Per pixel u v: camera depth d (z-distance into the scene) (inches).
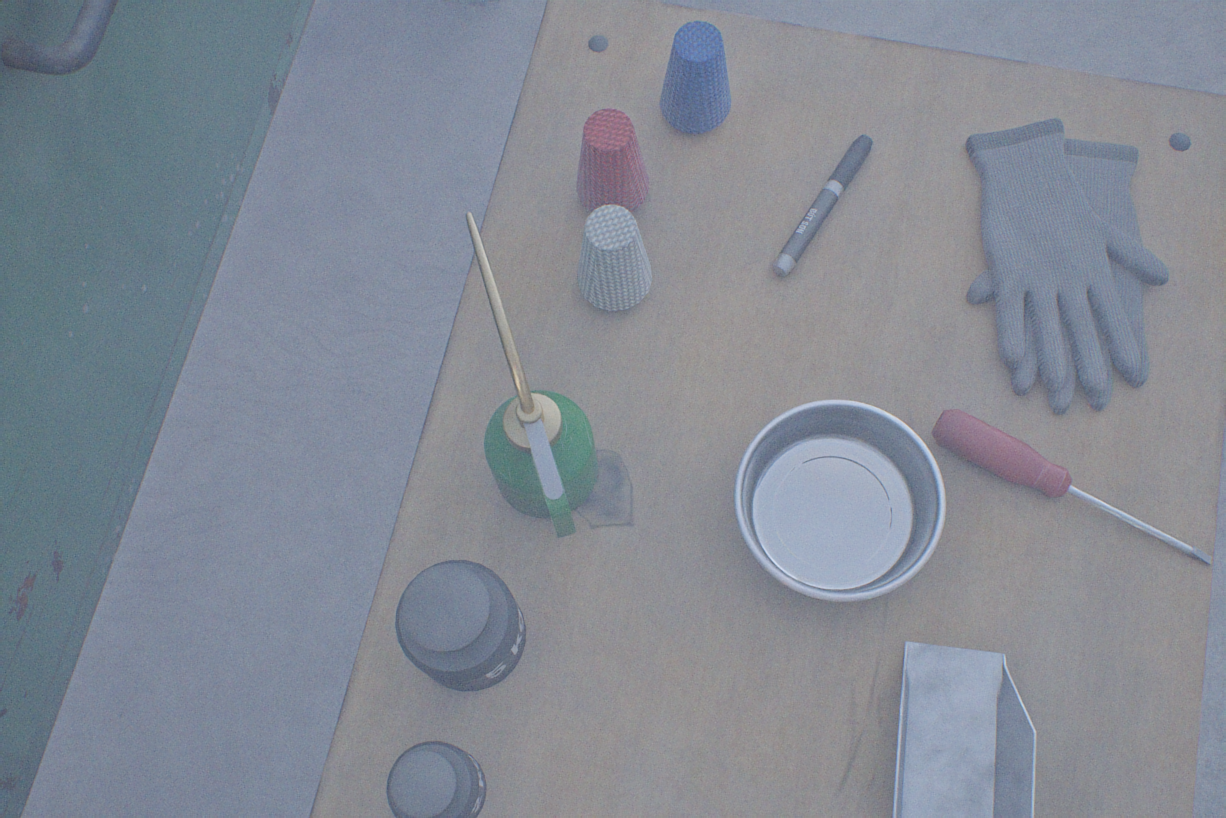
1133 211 36.60
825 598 31.79
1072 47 77.69
